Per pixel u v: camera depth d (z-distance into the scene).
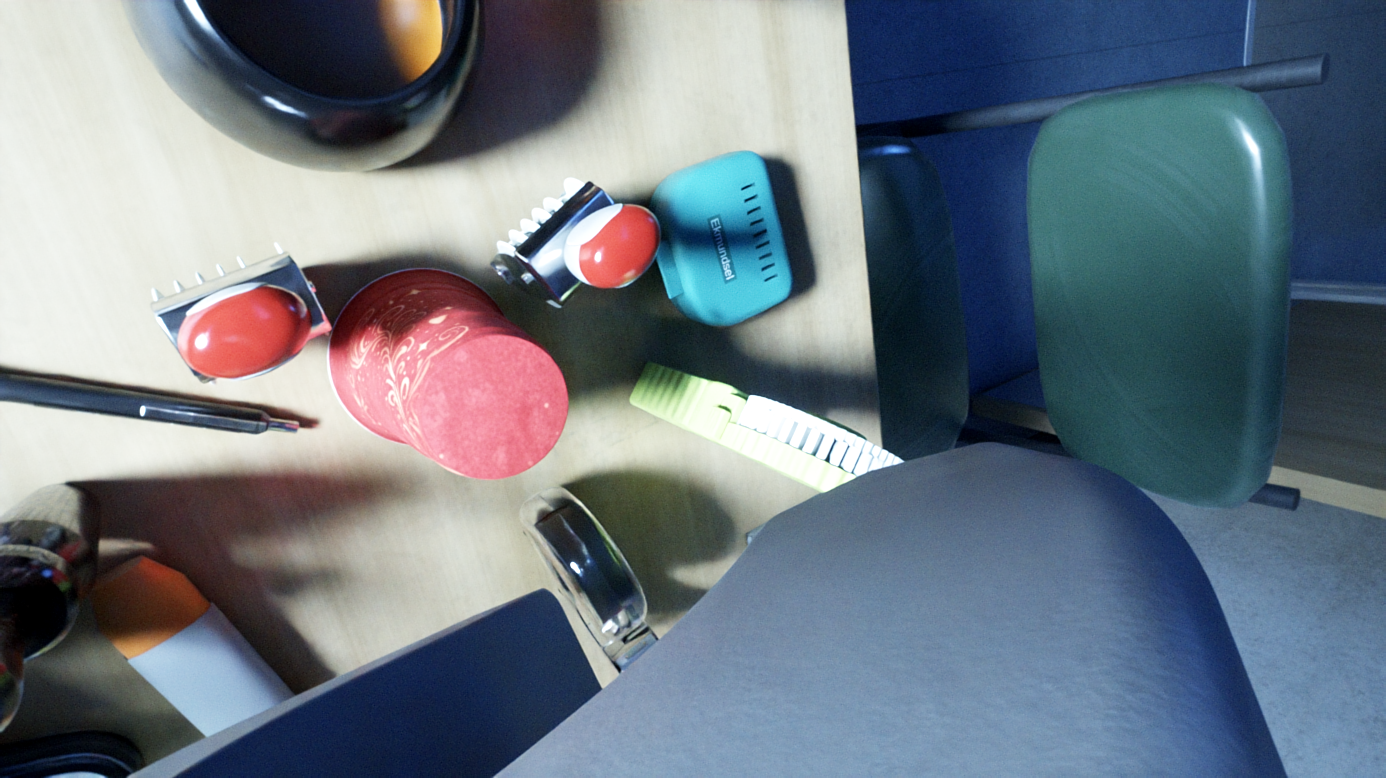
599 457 0.387
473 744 0.075
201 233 0.279
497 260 0.320
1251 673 1.041
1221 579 1.239
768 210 0.376
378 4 0.283
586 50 0.340
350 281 0.309
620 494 0.398
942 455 0.077
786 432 0.274
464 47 0.256
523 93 0.329
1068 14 1.609
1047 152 0.730
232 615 0.311
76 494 0.263
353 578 0.334
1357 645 1.058
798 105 0.406
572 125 0.344
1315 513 1.370
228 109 0.240
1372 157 2.561
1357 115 2.434
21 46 0.244
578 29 0.336
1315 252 2.481
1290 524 1.351
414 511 0.342
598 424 0.382
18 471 0.266
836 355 0.458
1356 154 2.490
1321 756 0.903
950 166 1.518
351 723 0.066
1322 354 1.589
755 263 0.379
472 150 0.323
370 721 0.068
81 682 0.289
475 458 0.238
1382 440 1.216
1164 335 0.692
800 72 0.402
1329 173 2.415
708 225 0.360
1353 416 1.308
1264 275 0.598
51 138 0.252
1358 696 0.976
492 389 0.236
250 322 0.202
